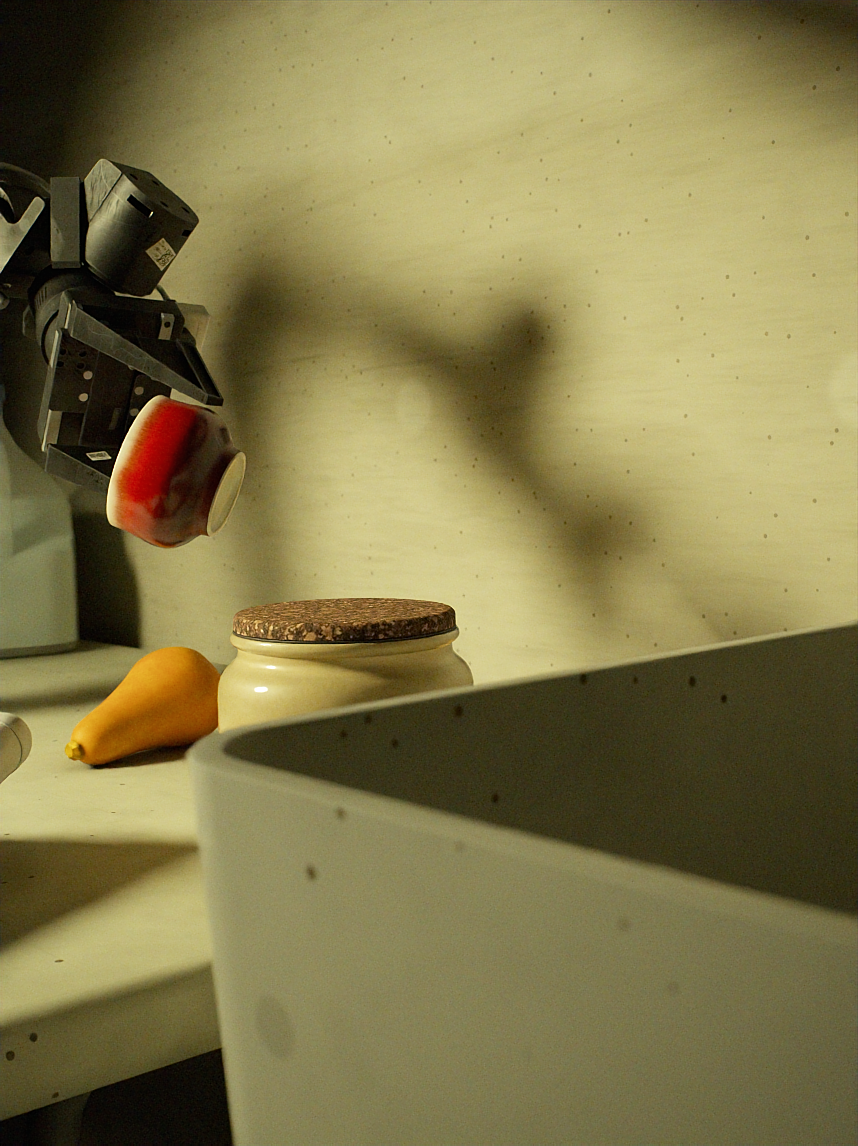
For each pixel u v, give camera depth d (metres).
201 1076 1.544
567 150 1.076
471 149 1.148
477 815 0.414
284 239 1.330
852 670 0.529
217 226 1.404
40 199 0.975
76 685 1.306
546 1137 0.263
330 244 1.283
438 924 0.277
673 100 1.004
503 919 0.263
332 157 1.272
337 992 0.304
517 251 1.121
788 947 0.218
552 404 1.107
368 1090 0.300
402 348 1.225
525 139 1.106
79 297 0.920
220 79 1.383
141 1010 0.595
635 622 1.064
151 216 0.966
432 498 1.212
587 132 1.061
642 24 1.018
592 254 1.067
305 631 0.698
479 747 0.414
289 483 1.353
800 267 0.941
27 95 1.652
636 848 0.456
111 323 0.928
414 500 1.229
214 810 0.329
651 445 1.041
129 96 1.499
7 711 1.189
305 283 1.313
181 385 0.883
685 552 1.026
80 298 0.919
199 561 1.471
